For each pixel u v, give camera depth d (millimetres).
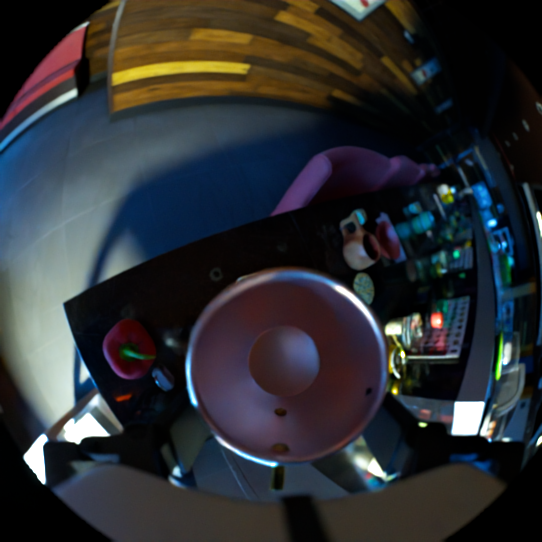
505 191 3045
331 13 510
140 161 948
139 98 827
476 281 539
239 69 1026
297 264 422
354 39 821
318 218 484
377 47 899
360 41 842
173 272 304
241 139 1349
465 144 3692
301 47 921
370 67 1246
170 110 1105
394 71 1284
